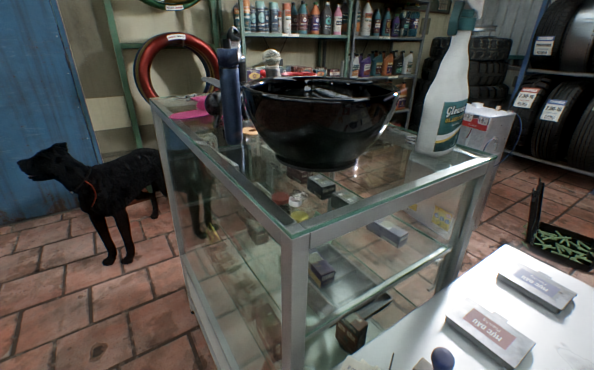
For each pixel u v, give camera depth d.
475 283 0.606
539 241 1.968
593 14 2.335
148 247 1.847
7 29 1.693
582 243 1.918
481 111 1.769
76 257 1.751
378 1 2.949
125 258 1.711
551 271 0.642
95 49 1.943
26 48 1.765
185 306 1.450
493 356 0.460
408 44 3.565
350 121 0.385
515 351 0.458
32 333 1.304
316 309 0.979
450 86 0.486
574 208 2.385
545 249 1.891
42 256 1.754
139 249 1.828
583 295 0.583
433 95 0.497
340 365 0.449
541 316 0.536
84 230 1.992
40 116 1.914
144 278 1.611
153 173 1.835
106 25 1.929
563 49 2.506
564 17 2.466
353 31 2.519
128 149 2.273
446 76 0.488
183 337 1.301
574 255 1.842
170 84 2.270
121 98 2.125
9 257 1.740
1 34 1.688
